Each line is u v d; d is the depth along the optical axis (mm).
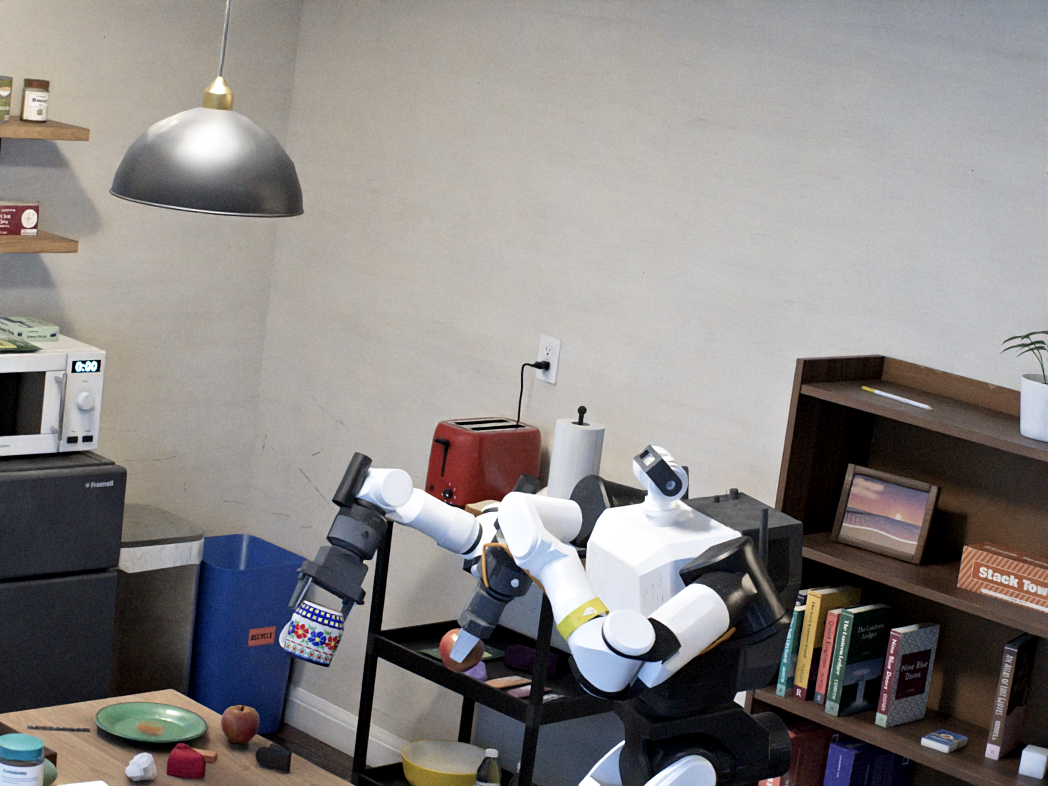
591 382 5523
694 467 5298
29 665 5391
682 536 3619
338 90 6157
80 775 3730
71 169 5841
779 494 4736
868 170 4918
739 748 3775
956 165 4755
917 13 4811
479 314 5792
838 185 4977
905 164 4848
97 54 5821
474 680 5251
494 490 5419
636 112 5392
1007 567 4448
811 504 4804
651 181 5365
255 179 3417
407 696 6034
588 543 3744
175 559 5894
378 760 6106
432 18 5884
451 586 5898
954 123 4755
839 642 4666
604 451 5500
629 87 5405
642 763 3733
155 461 6232
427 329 5932
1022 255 4647
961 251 4754
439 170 5882
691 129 5272
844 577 4946
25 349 5350
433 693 5961
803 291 5056
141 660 5887
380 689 6111
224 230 6233
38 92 5523
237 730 3954
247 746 3979
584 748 5578
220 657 6082
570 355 5570
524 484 3481
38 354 5373
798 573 3710
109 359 6053
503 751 5781
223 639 6071
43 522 5337
